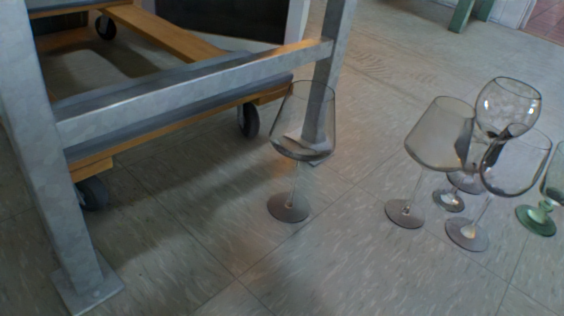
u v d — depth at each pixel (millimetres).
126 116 366
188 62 768
